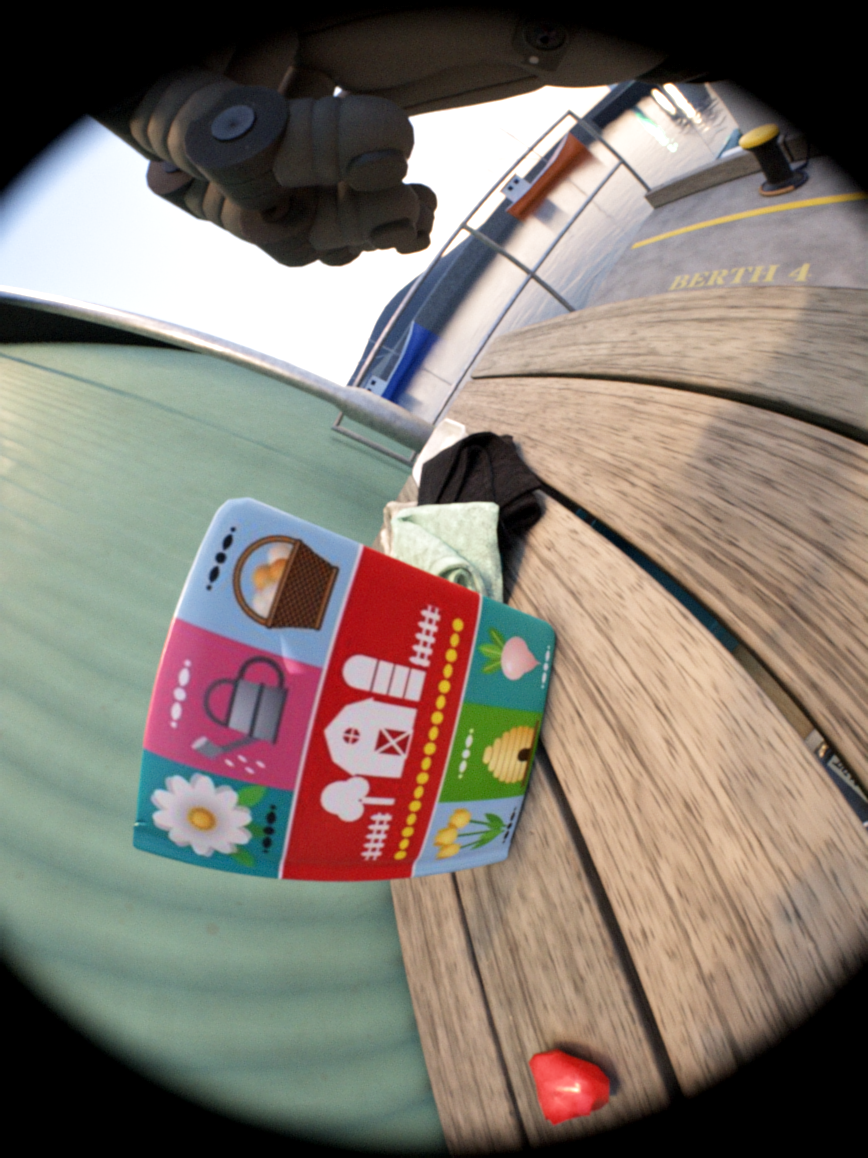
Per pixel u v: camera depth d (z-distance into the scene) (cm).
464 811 13.4
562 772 14.6
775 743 6.2
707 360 12.4
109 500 41.3
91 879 7.8
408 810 12.0
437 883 17.7
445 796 13.0
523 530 25.9
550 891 11.0
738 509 10.4
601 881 10.1
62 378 54.5
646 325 17.7
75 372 63.6
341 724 11.4
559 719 16.4
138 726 21.5
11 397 29.8
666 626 12.7
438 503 30.1
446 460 29.8
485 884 14.4
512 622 17.0
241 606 10.3
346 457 157.1
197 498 60.6
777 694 30.6
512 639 16.8
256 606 10.6
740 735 7.7
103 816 12.9
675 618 12.4
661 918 5.9
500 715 15.5
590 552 18.8
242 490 72.4
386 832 11.3
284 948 13.1
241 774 9.0
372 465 175.7
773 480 8.7
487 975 9.6
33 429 33.0
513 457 26.4
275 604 11.0
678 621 12.2
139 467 53.1
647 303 17.7
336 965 13.3
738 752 7.4
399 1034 8.3
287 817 9.4
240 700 9.6
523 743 16.0
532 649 17.5
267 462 96.2
